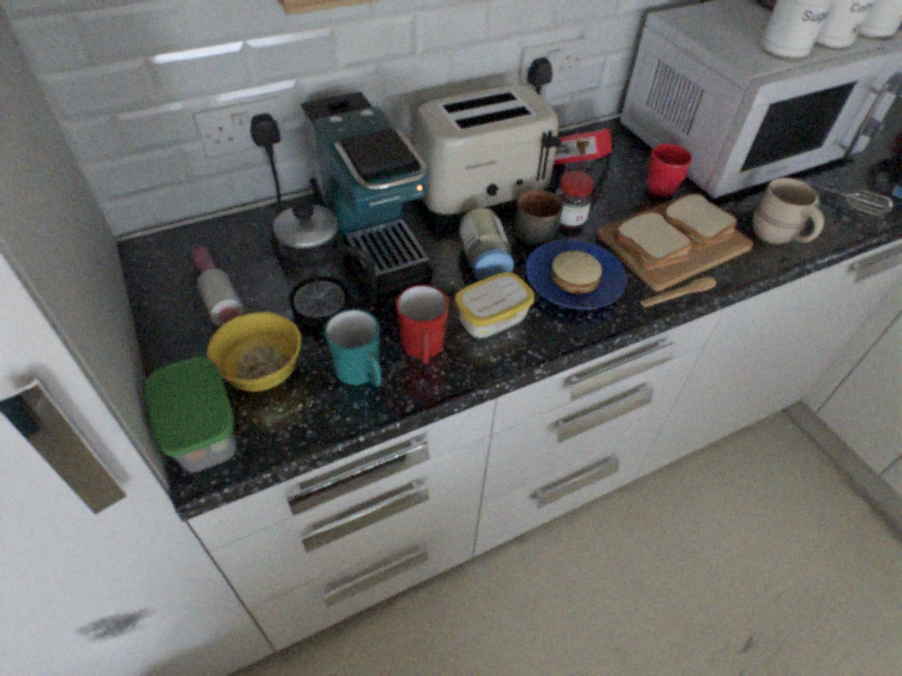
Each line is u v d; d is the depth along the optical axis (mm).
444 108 1159
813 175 1375
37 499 711
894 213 1294
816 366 1735
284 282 1096
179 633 1114
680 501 1842
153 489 793
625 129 1471
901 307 1537
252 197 1219
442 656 1544
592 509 1814
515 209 1256
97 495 709
